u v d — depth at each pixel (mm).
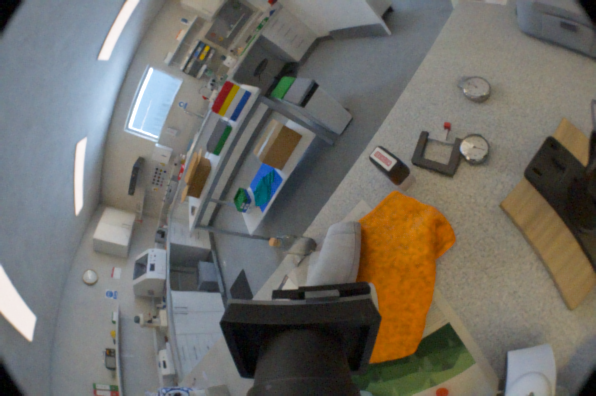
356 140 1510
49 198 875
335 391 54
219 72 2589
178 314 1751
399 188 286
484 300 149
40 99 429
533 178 119
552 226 95
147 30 1599
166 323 1637
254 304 112
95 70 1009
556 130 93
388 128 325
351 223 283
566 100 76
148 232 3028
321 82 2111
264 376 67
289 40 2250
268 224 2128
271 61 2847
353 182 358
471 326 148
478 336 135
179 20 1756
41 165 669
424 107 275
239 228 2649
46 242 838
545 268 97
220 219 3329
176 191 2891
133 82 1965
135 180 2505
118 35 1021
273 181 1785
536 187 117
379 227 289
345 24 1662
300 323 95
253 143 3076
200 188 1415
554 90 90
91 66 902
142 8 1085
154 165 2908
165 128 2676
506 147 164
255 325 94
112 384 786
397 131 309
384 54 1464
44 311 595
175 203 2897
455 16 220
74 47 522
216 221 3476
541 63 98
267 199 1759
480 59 191
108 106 1759
